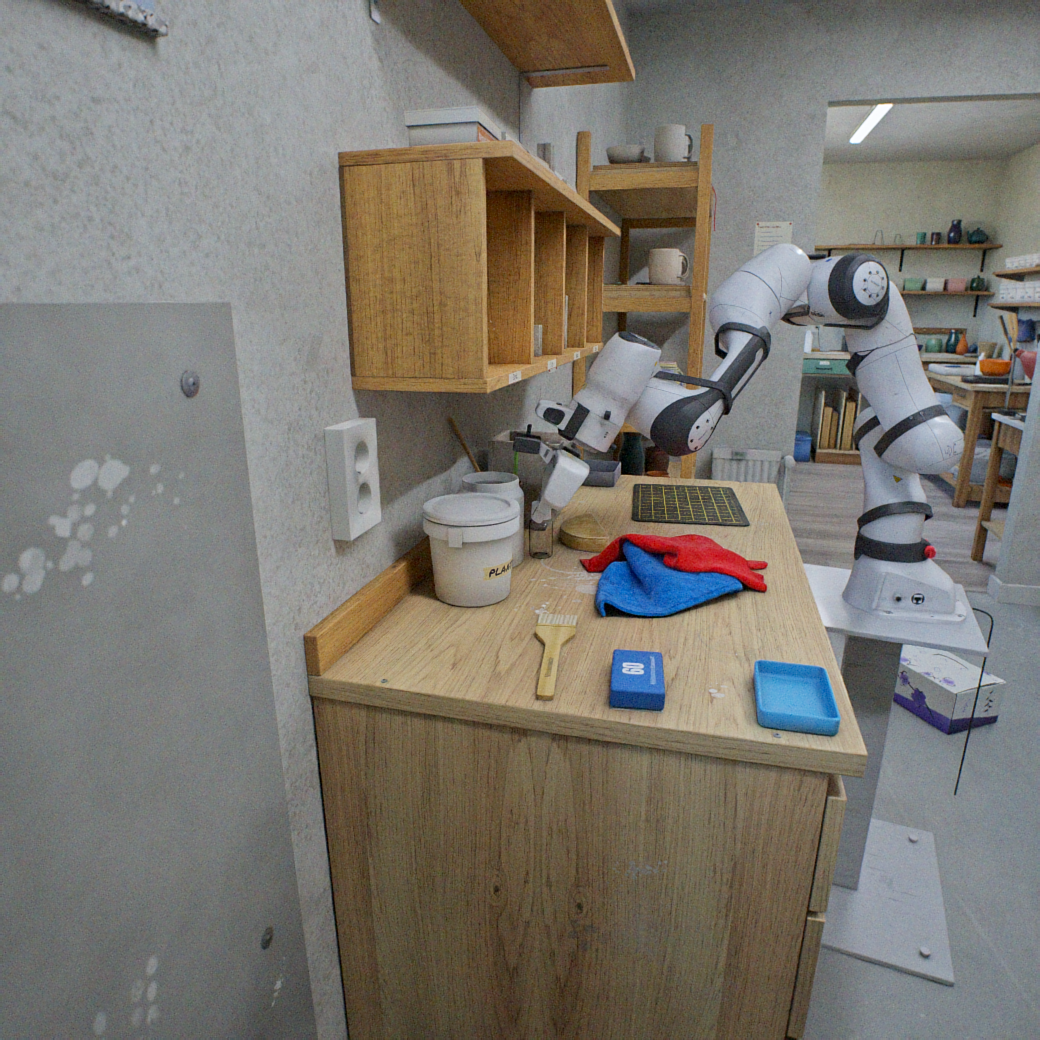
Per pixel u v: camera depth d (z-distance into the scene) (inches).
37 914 16.91
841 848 60.45
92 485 17.79
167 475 20.34
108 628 18.62
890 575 52.48
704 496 59.80
